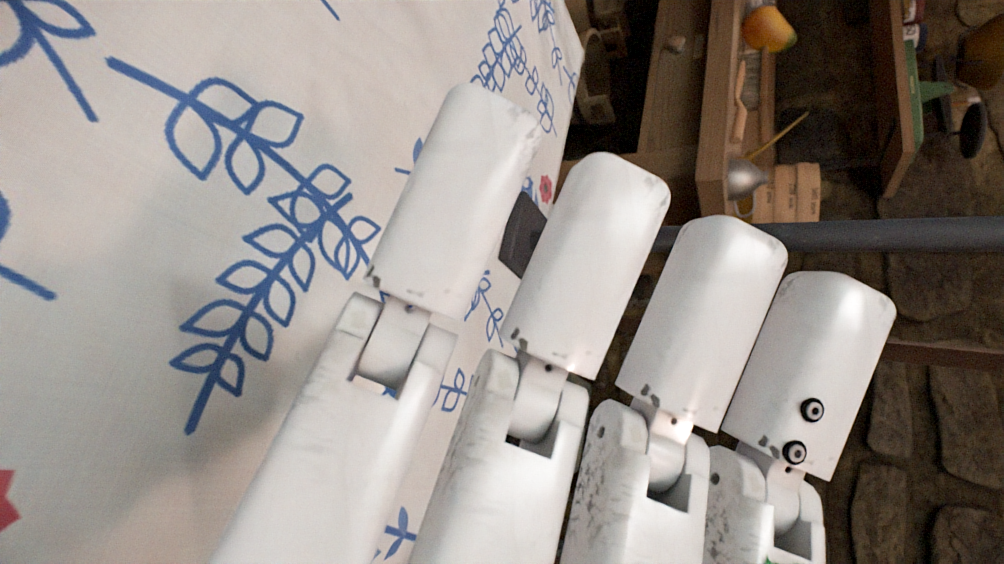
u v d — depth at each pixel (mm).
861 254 1174
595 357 57
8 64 112
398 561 243
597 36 1435
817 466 62
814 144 1331
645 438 59
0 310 112
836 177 1260
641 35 1848
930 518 931
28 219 116
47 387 120
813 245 250
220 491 160
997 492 906
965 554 873
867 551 942
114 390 133
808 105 1398
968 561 868
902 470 972
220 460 160
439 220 53
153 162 139
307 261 188
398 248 52
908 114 1051
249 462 169
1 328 112
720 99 864
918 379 1021
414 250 52
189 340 150
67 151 122
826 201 1255
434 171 53
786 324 66
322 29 191
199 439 153
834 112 1343
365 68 212
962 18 1285
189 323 150
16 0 113
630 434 59
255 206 168
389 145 227
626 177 56
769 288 60
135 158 135
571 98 441
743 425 66
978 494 916
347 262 206
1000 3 1250
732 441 1147
